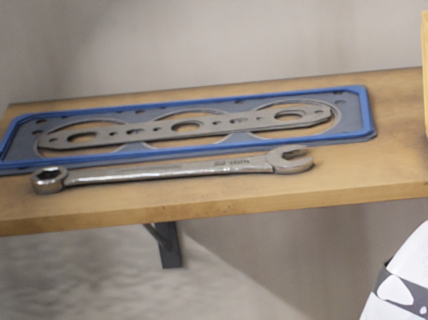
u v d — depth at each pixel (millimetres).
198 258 1405
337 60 1286
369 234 1403
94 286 1416
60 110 1257
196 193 1060
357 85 1249
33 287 1411
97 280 1412
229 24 1258
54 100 1283
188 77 1286
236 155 1124
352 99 1217
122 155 1129
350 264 1423
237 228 1387
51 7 1236
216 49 1271
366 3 1255
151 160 1125
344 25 1266
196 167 1088
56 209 1053
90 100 1275
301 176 1074
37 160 1131
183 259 1404
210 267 1413
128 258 1399
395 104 1204
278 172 1080
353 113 1185
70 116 1232
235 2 1245
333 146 1126
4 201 1074
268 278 1426
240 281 1425
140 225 1377
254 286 1430
